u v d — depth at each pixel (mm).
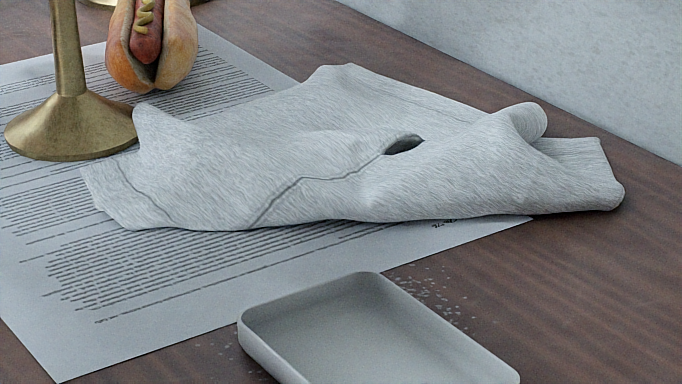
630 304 736
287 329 716
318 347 701
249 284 760
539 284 756
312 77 1003
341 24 1128
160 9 1047
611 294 745
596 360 689
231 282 763
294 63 1053
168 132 865
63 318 732
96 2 1169
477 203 809
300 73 1035
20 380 683
